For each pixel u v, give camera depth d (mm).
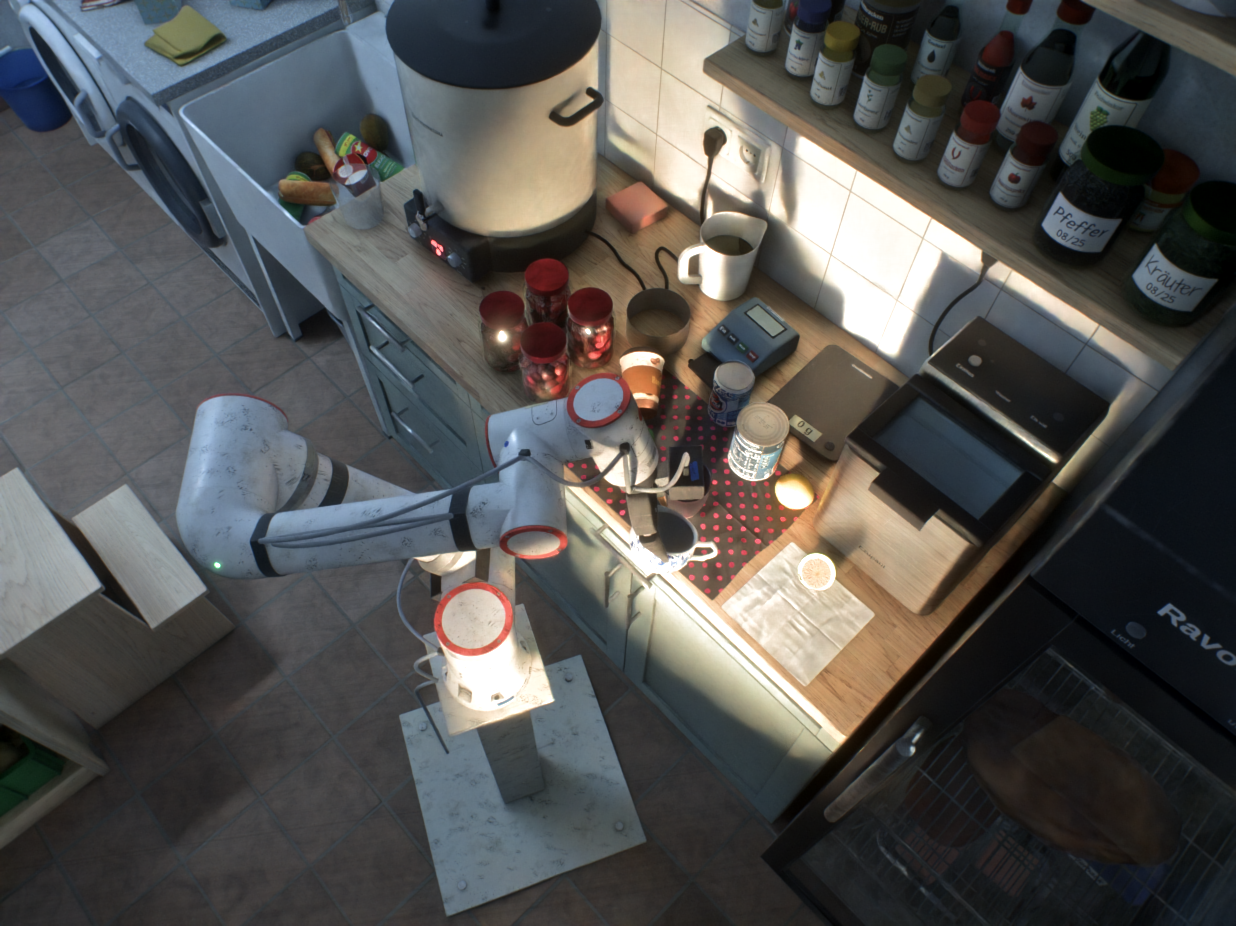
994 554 1534
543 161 1626
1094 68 1144
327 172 2488
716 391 1596
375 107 2484
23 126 3446
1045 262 1082
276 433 1208
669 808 2181
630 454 1129
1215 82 1053
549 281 1661
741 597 1487
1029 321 1442
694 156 1810
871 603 1485
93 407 2774
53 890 2074
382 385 2370
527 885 2079
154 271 3069
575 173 1705
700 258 1773
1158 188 1052
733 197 1796
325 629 2410
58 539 1984
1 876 2088
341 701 2310
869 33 1207
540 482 1074
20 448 2695
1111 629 751
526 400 1690
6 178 3296
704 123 1722
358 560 1097
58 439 2713
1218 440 711
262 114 2351
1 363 2859
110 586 2468
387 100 2410
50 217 3195
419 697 1556
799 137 1573
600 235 1916
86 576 1939
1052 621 794
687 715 2084
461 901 2060
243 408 1187
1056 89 1086
